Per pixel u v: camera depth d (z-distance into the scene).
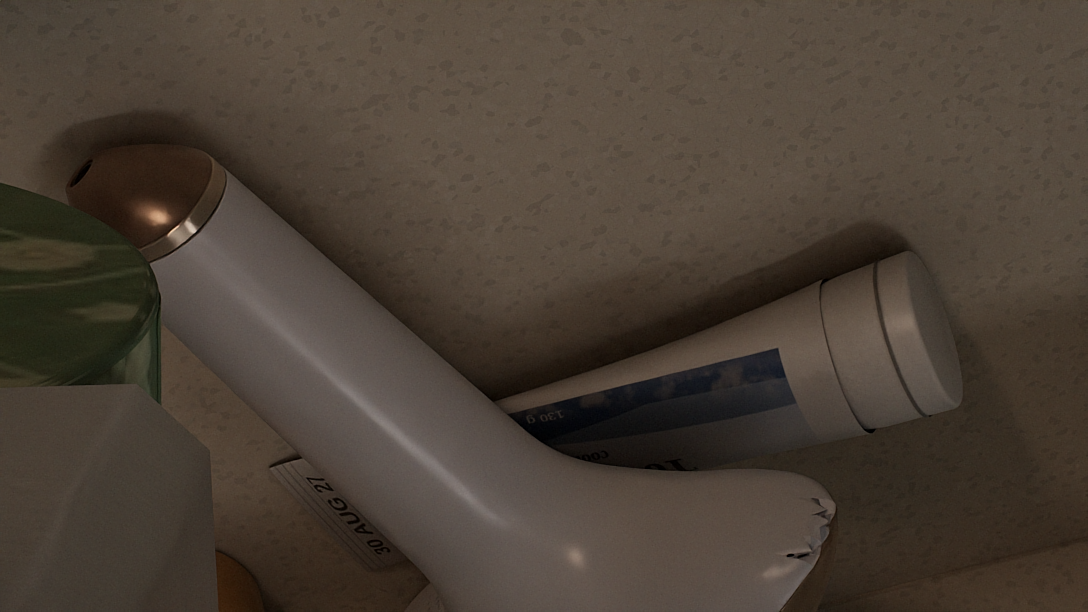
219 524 0.759
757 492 0.668
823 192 0.703
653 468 0.734
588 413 0.722
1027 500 0.805
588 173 0.687
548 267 0.708
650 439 0.724
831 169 0.698
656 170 0.689
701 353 0.713
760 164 0.693
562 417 0.724
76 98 0.645
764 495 0.666
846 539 0.805
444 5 0.642
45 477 0.056
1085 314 0.751
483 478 0.674
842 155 0.695
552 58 0.658
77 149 0.656
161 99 0.649
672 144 0.684
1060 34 0.677
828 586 0.820
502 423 0.682
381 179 0.678
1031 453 0.790
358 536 0.767
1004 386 0.767
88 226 0.196
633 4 0.650
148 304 0.179
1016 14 0.670
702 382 0.712
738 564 0.657
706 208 0.701
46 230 0.195
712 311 0.728
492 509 0.676
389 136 0.668
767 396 0.708
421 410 0.665
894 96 0.683
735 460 0.731
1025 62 0.682
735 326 0.714
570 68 0.661
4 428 0.061
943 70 0.680
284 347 0.650
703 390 0.712
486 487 0.675
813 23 0.663
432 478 0.670
